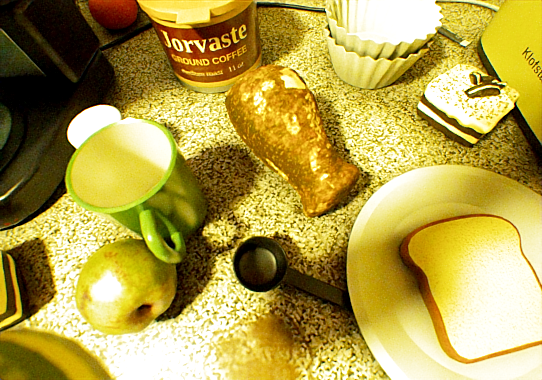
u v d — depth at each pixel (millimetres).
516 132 300
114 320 177
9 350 57
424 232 237
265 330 223
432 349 210
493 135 299
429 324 219
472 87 269
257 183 285
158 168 266
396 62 284
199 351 219
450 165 265
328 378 207
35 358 59
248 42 309
